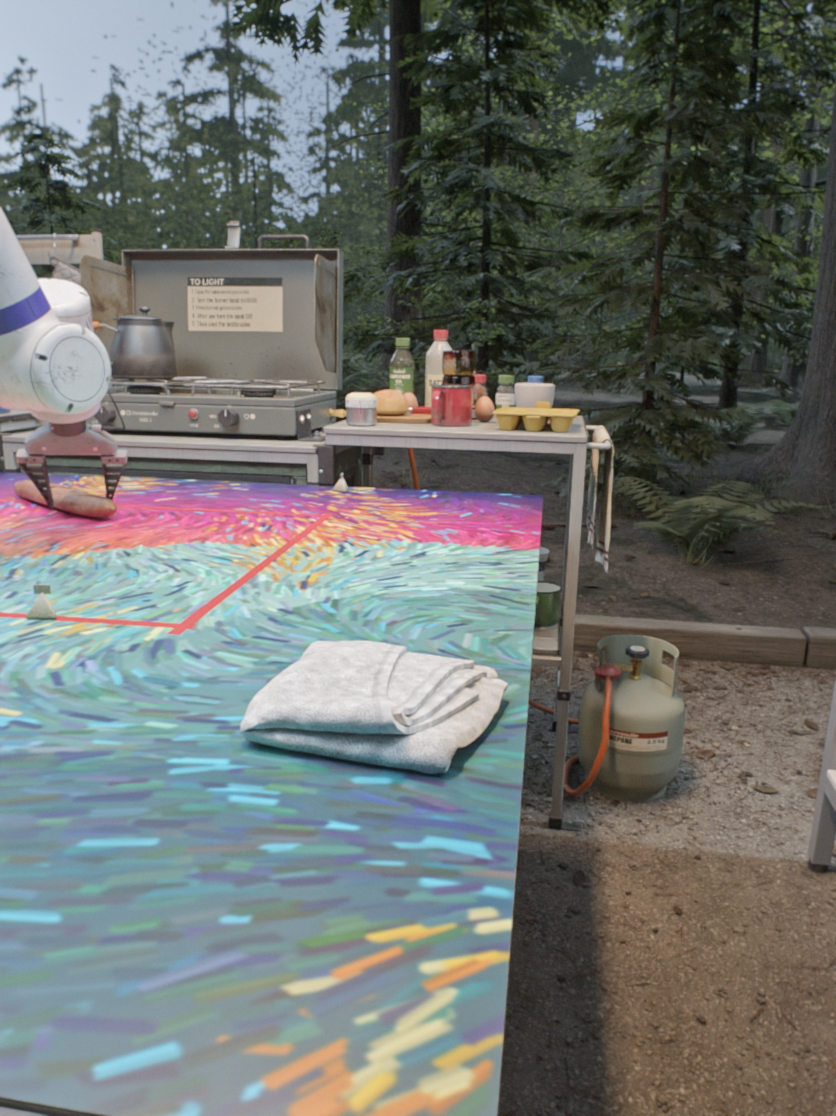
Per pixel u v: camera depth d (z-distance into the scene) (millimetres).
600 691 1867
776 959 1382
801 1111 1097
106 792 487
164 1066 302
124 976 345
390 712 512
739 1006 1281
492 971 353
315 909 390
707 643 2717
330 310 1926
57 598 852
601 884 1574
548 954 1388
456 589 912
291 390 2009
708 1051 1196
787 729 2240
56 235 2070
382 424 1695
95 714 589
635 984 1320
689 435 4607
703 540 3883
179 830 451
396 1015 328
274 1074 300
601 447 1592
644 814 1817
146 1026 320
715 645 2715
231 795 487
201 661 692
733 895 1547
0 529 1157
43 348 861
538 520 1286
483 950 365
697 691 2483
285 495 1457
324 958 359
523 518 1299
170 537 1128
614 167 4896
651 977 1340
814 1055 1190
